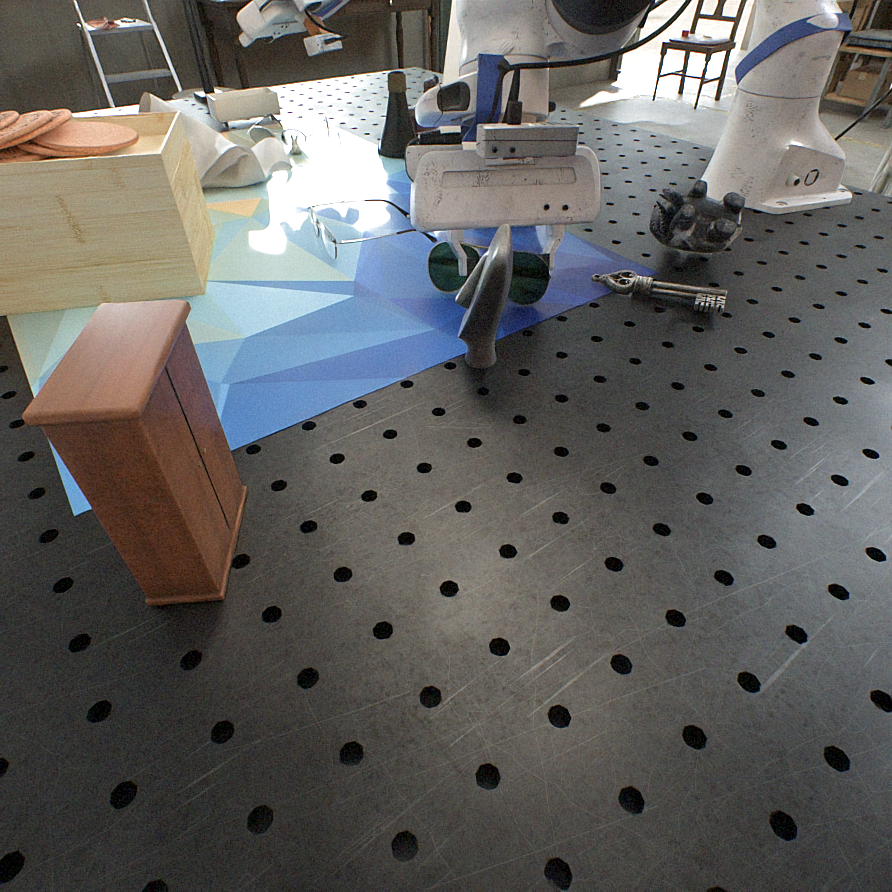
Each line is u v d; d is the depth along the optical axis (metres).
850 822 0.276
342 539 0.401
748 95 0.802
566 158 0.584
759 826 0.274
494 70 0.529
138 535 0.319
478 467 0.454
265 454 0.465
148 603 0.359
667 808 0.280
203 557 0.339
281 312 0.631
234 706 0.316
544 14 0.532
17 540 0.400
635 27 0.524
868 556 0.391
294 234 0.786
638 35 5.297
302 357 0.566
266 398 0.518
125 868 0.262
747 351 0.576
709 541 0.400
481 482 0.442
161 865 0.263
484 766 0.297
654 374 0.547
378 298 0.654
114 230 0.594
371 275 0.696
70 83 3.294
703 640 0.345
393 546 0.397
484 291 0.481
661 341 0.589
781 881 0.259
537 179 0.594
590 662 0.335
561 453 0.477
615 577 0.378
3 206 0.558
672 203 0.687
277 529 0.408
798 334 0.599
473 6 0.523
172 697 0.320
